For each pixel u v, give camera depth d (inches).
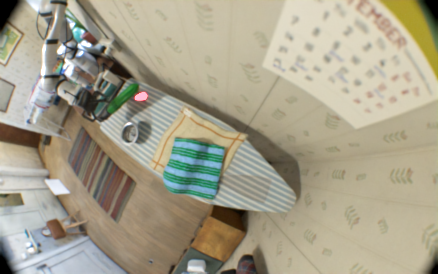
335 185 15.95
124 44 17.97
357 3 2.34
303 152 24.98
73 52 16.21
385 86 4.61
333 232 11.57
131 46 17.94
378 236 5.71
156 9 8.81
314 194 19.76
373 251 5.24
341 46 5.06
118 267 44.75
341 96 8.29
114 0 7.75
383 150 9.14
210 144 22.24
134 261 47.33
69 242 33.99
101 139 58.26
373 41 3.29
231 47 10.89
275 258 18.13
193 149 20.42
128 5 8.56
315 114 13.07
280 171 39.88
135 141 22.15
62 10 5.19
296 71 9.23
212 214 38.49
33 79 26.40
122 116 24.13
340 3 2.97
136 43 16.45
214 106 28.24
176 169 19.92
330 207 14.65
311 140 18.79
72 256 28.83
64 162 56.19
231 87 17.86
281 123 19.71
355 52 4.69
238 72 14.05
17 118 22.45
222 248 34.21
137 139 23.28
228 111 26.89
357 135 10.89
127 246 48.89
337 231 11.09
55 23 5.54
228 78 16.14
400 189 5.67
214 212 40.96
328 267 8.68
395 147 7.36
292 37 6.70
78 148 57.42
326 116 12.13
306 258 12.58
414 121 4.03
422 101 2.55
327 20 4.28
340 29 4.22
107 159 56.08
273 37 7.50
